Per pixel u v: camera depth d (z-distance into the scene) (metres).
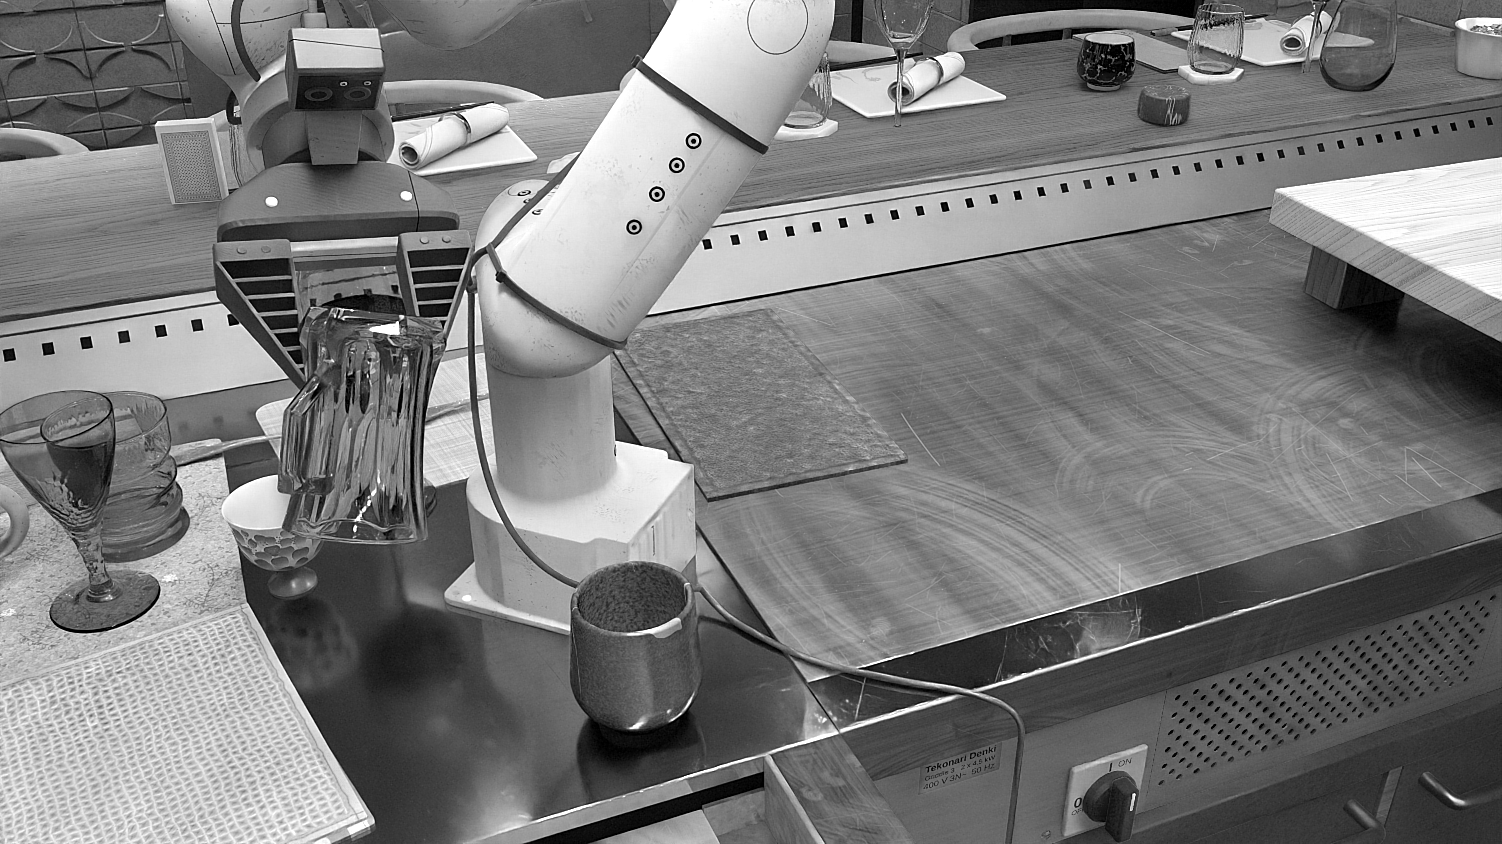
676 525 0.928
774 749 0.802
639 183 0.694
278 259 0.667
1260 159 1.617
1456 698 1.107
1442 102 1.708
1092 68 1.894
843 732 0.816
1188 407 1.169
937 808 0.912
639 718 0.783
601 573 0.813
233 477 1.074
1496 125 1.725
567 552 0.866
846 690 0.846
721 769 0.790
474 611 0.920
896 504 1.036
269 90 0.705
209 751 0.796
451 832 0.746
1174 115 1.616
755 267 1.380
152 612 0.915
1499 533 0.994
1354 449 1.105
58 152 1.994
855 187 1.437
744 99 0.684
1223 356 1.254
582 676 0.786
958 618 0.912
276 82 0.705
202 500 1.037
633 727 0.788
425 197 0.704
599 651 0.768
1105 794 0.953
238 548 0.987
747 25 0.669
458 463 1.088
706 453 1.097
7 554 0.938
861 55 2.498
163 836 0.738
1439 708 1.104
